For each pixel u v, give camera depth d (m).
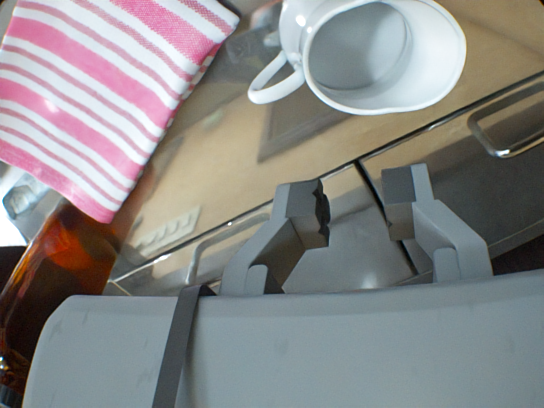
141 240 0.374
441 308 0.065
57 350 0.094
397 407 0.057
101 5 0.211
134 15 0.217
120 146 0.284
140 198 0.338
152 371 0.079
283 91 0.177
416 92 0.168
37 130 0.275
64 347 0.094
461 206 0.331
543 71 0.238
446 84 0.154
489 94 0.257
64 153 0.291
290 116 0.281
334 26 0.229
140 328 0.089
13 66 0.230
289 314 0.077
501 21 0.215
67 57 0.235
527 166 0.297
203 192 0.331
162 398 0.069
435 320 0.064
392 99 0.179
